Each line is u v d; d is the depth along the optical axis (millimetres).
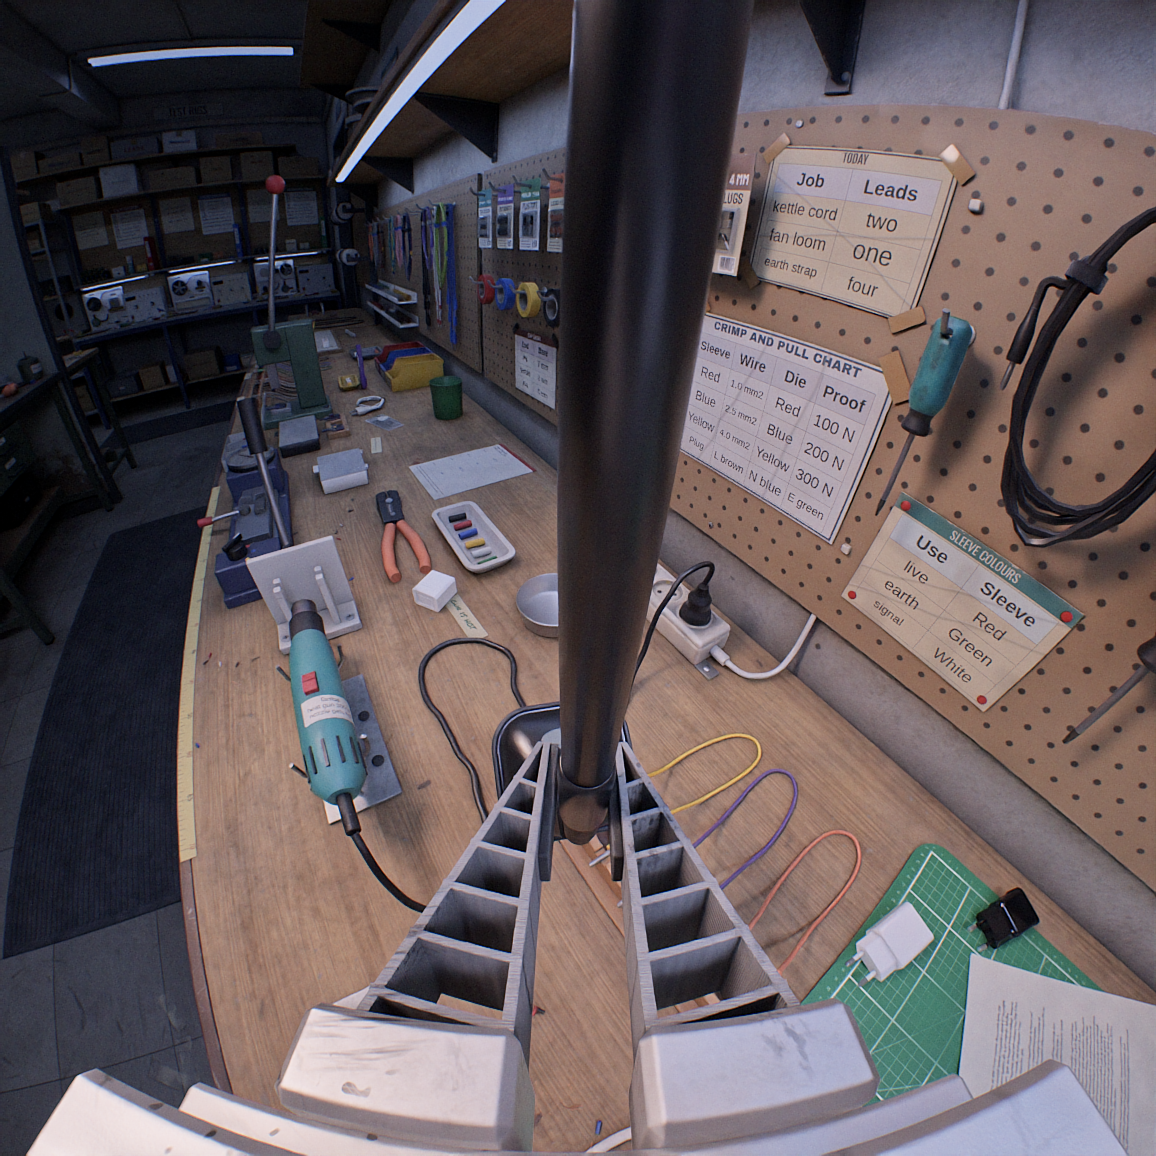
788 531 446
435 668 460
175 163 2339
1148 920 193
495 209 755
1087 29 119
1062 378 214
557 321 619
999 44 163
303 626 369
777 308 378
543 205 625
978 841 328
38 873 569
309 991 204
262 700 388
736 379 442
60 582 1367
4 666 972
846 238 301
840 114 262
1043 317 212
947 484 301
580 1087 186
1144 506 190
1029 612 266
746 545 501
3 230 941
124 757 908
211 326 3293
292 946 225
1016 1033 183
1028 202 192
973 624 306
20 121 1345
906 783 385
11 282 1073
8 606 1179
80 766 833
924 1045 193
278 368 1265
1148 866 193
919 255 262
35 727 862
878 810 362
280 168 2797
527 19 353
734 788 381
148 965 543
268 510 591
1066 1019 180
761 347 404
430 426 989
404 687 434
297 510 668
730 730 434
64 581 1377
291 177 2888
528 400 857
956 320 230
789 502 433
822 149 285
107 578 1449
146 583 1475
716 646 500
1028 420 240
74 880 604
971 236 230
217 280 2934
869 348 321
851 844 336
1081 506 200
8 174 838
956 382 274
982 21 162
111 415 2002
